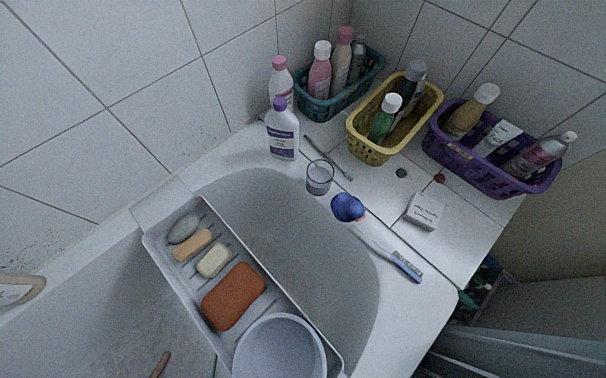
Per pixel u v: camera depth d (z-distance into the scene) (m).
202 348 0.807
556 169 0.533
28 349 0.583
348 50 0.617
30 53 0.312
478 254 0.545
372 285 0.545
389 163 0.653
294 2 0.552
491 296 0.971
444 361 0.450
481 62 0.559
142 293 0.773
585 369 0.261
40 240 0.495
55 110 0.370
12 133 0.352
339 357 0.457
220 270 0.568
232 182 0.676
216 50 0.494
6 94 0.321
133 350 0.804
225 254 0.563
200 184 0.629
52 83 0.346
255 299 0.519
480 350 0.417
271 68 0.640
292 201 0.712
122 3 0.343
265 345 0.496
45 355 0.639
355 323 0.577
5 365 0.563
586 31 0.419
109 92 0.406
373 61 0.730
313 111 0.675
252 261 0.576
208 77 0.522
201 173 0.642
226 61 0.528
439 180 0.622
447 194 0.611
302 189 0.632
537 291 0.797
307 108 0.689
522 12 0.460
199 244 0.562
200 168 0.649
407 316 0.491
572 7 0.413
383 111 0.527
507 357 0.362
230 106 0.625
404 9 0.607
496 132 0.539
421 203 0.568
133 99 0.441
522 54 0.498
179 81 0.481
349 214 0.523
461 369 0.415
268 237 0.930
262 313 0.528
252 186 0.721
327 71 0.605
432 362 0.508
